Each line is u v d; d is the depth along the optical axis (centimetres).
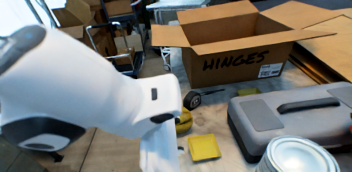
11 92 14.3
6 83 13.5
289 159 26.2
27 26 15.2
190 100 60.9
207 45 58.4
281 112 43.3
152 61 296.6
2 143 108.7
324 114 41.5
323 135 38.0
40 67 13.7
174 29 77.5
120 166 150.3
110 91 18.5
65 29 237.5
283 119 42.1
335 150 42.8
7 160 110.8
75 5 258.5
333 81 62.2
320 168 24.7
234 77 71.9
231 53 64.1
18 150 118.6
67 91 15.5
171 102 21.5
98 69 17.4
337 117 40.3
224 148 50.7
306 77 69.8
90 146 172.5
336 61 62.7
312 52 69.7
